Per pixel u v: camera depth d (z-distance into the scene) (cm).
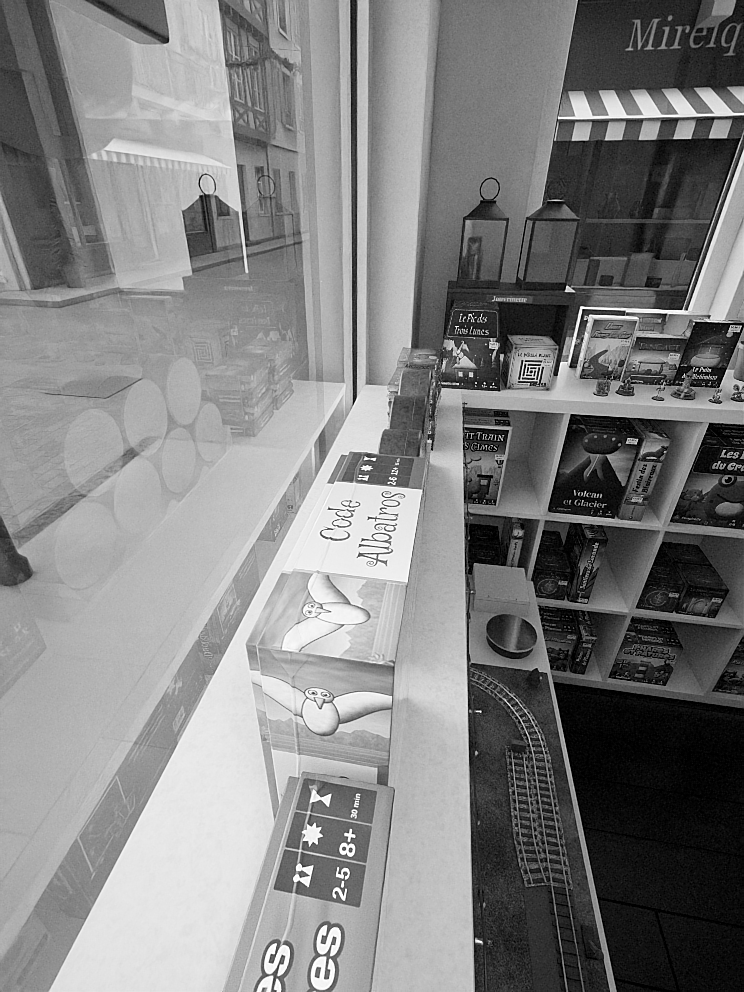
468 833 40.1
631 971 121.2
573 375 153.0
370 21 100.5
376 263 126.2
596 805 153.1
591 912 86.6
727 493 143.2
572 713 179.9
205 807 41.5
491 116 139.5
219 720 48.3
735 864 140.8
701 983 119.9
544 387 139.6
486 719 117.5
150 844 39.2
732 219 152.6
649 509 157.1
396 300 130.0
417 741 46.7
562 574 165.9
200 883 37.1
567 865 92.1
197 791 42.6
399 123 111.1
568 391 140.1
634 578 165.0
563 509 153.3
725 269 158.8
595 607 168.9
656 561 170.9
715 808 153.3
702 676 183.4
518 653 133.3
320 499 31.7
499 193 148.2
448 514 80.6
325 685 21.5
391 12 102.2
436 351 115.7
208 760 44.9
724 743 171.5
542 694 123.7
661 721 178.0
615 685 185.2
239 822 40.6
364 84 104.2
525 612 147.4
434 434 99.9
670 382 144.7
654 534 153.5
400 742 38.9
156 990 32.3
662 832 147.2
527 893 88.6
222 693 50.9
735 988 119.4
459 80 136.6
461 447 102.6
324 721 22.9
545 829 97.2
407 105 109.3
